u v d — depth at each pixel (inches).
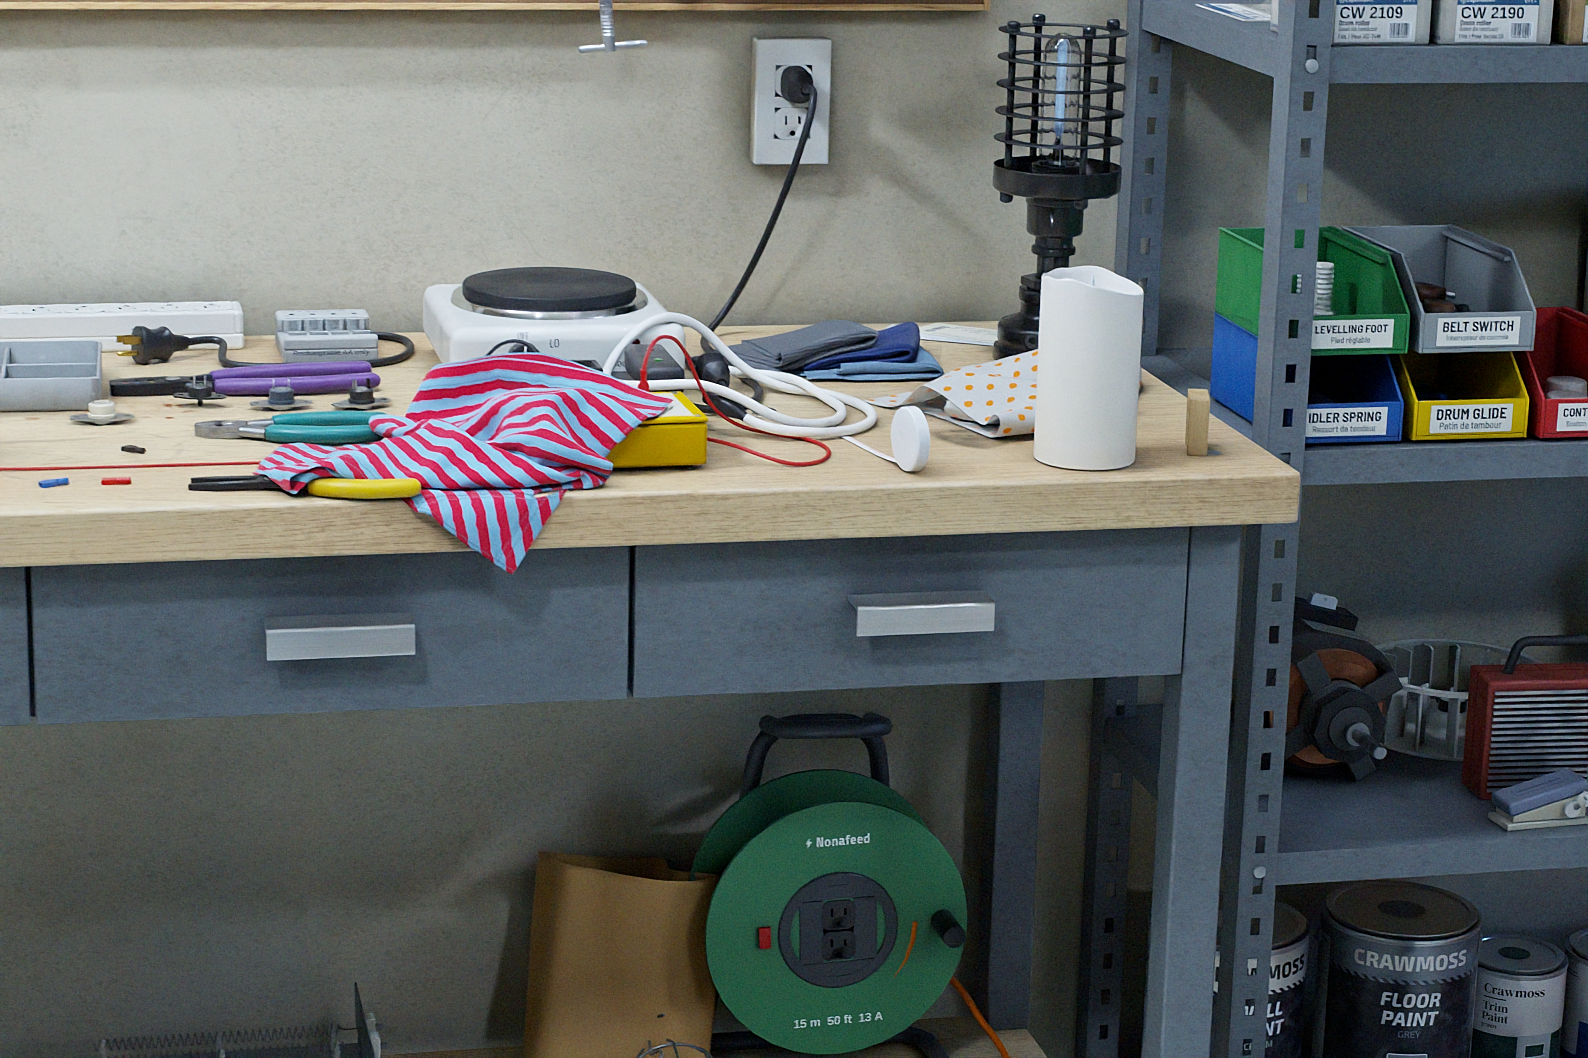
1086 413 102.63
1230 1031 116.45
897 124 123.52
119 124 117.29
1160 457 105.16
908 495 101.09
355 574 99.74
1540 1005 132.42
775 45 120.70
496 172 120.67
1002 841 128.60
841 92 122.74
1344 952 129.39
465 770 126.21
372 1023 122.70
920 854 122.59
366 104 119.01
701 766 128.29
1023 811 128.47
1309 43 107.84
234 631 99.37
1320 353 111.33
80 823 123.42
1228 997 116.45
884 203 124.18
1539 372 121.21
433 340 114.20
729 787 128.76
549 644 101.65
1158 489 102.85
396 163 119.79
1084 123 114.57
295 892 125.96
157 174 118.02
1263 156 127.02
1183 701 106.98
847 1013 123.55
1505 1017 132.50
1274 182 109.62
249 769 124.33
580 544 99.21
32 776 122.57
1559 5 110.68
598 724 126.92
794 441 105.98
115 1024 125.71
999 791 128.04
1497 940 135.24
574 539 99.12
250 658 99.68
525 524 98.42
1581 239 130.82
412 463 98.54
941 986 124.17
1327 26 107.82
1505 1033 132.66
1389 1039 129.10
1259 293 113.78
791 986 122.74
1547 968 132.31
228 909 125.54
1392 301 112.85
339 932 126.75
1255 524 112.36
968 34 123.24
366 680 100.65
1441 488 132.22
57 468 99.96
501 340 109.84
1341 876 116.00
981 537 103.87
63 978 124.80
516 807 127.04
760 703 128.16
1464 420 113.11
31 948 124.23
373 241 120.32
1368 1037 129.38
